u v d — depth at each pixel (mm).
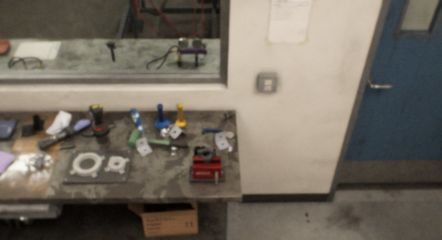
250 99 2592
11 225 2673
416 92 2789
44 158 2330
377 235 3050
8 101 2559
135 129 2431
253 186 3125
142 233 2727
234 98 2584
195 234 2726
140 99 2573
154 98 2570
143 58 3028
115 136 2461
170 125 2533
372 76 2696
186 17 5242
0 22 5101
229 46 2345
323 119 2712
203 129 2495
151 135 2471
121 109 2620
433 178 3354
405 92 2787
